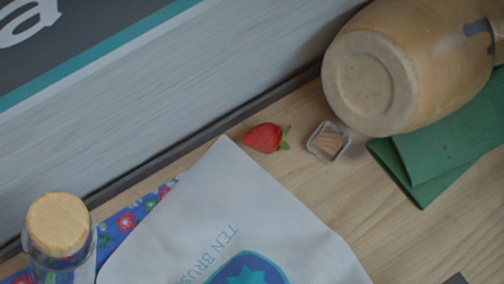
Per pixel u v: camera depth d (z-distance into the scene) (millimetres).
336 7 1064
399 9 1038
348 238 1161
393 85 1029
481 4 1145
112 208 1141
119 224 1137
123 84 904
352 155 1184
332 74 1072
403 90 1023
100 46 699
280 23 1005
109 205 1141
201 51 945
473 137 1176
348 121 1087
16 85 675
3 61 633
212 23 900
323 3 1028
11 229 1081
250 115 1177
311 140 1173
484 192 1191
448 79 1038
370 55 1033
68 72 705
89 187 1112
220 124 1143
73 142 959
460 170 1183
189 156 1163
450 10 1049
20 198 1011
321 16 1061
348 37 1038
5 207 1008
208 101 1091
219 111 1146
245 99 1165
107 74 862
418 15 1032
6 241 1108
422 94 1029
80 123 926
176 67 944
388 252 1163
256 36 998
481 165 1198
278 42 1054
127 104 954
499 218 1185
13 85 672
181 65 947
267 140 1139
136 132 1041
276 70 1136
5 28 598
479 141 1176
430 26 1029
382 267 1158
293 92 1193
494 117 1181
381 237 1166
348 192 1173
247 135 1146
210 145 1169
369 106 1062
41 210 891
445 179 1176
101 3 642
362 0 1095
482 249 1175
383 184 1180
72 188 1080
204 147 1167
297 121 1186
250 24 958
